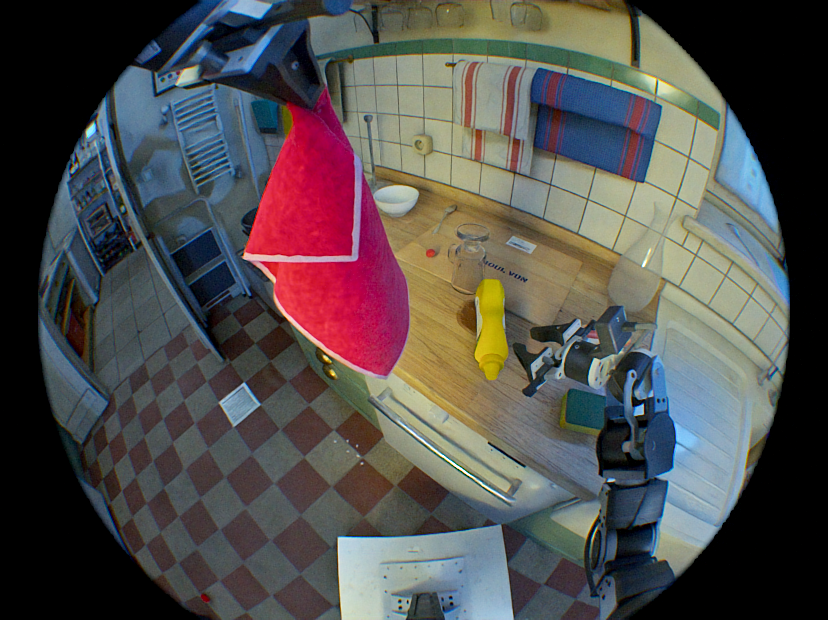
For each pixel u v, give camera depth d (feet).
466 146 2.628
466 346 1.897
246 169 5.423
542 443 1.427
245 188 5.639
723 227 1.612
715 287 1.705
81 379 3.516
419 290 2.262
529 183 2.571
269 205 0.610
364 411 3.974
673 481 1.148
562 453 1.373
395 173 3.604
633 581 0.422
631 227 2.102
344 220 0.644
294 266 0.727
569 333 1.356
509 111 1.984
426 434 2.541
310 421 4.567
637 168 1.727
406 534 3.359
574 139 1.926
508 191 2.778
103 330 6.002
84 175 5.765
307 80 0.445
